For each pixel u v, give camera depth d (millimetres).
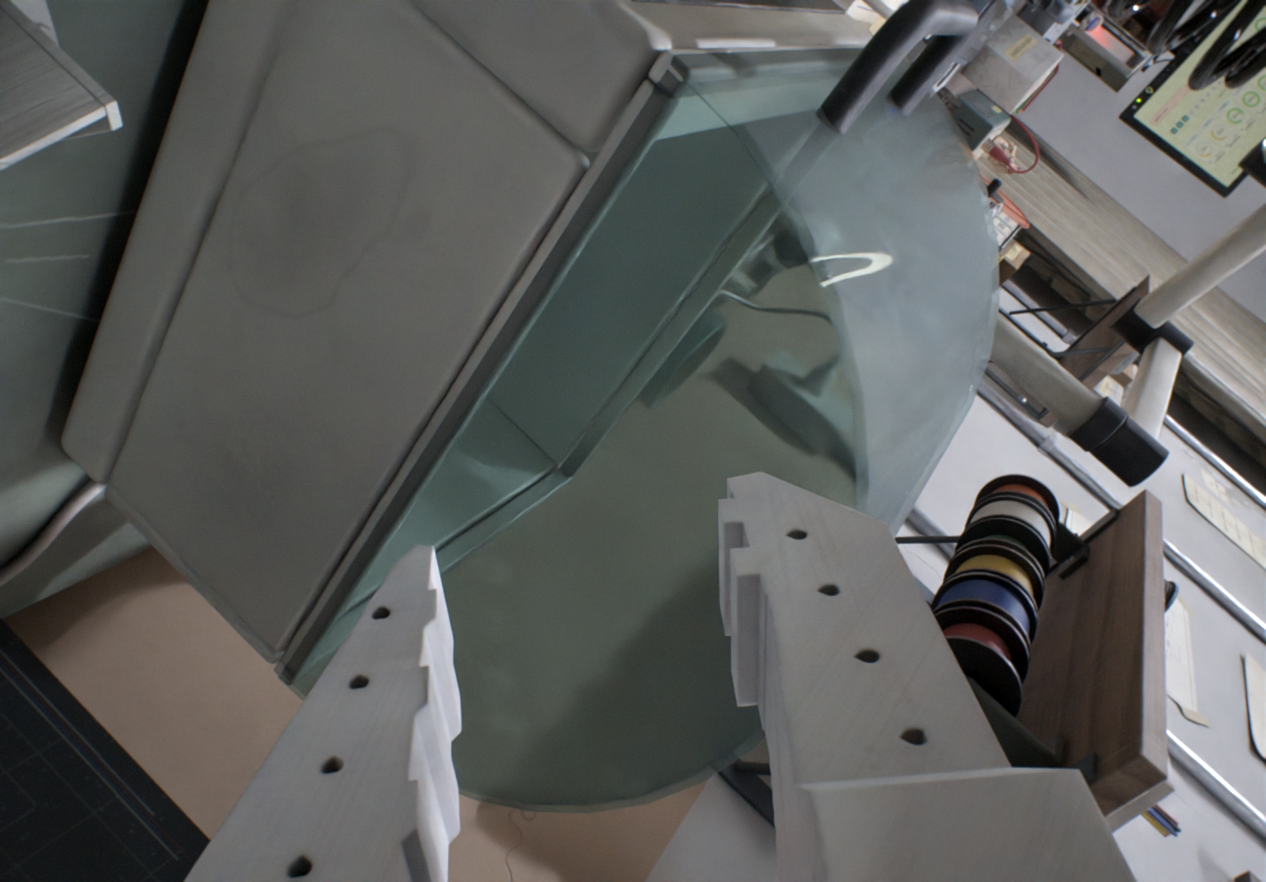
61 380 383
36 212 311
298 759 86
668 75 238
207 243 322
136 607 543
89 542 494
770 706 103
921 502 1192
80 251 339
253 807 82
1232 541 1812
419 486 317
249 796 83
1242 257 617
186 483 367
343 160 288
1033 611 722
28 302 338
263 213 308
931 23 273
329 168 291
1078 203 2796
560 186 260
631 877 599
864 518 110
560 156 257
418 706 91
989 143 1496
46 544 451
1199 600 1496
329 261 302
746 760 723
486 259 277
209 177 313
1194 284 649
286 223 305
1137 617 713
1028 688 778
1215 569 1643
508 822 579
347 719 90
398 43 267
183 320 339
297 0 278
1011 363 566
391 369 306
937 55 339
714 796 682
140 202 344
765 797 701
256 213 309
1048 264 3056
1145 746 572
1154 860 933
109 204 334
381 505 327
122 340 356
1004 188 2296
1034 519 843
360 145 283
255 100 298
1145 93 2799
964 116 1477
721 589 120
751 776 707
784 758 86
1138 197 3761
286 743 88
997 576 726
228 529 365
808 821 67
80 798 307
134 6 284
